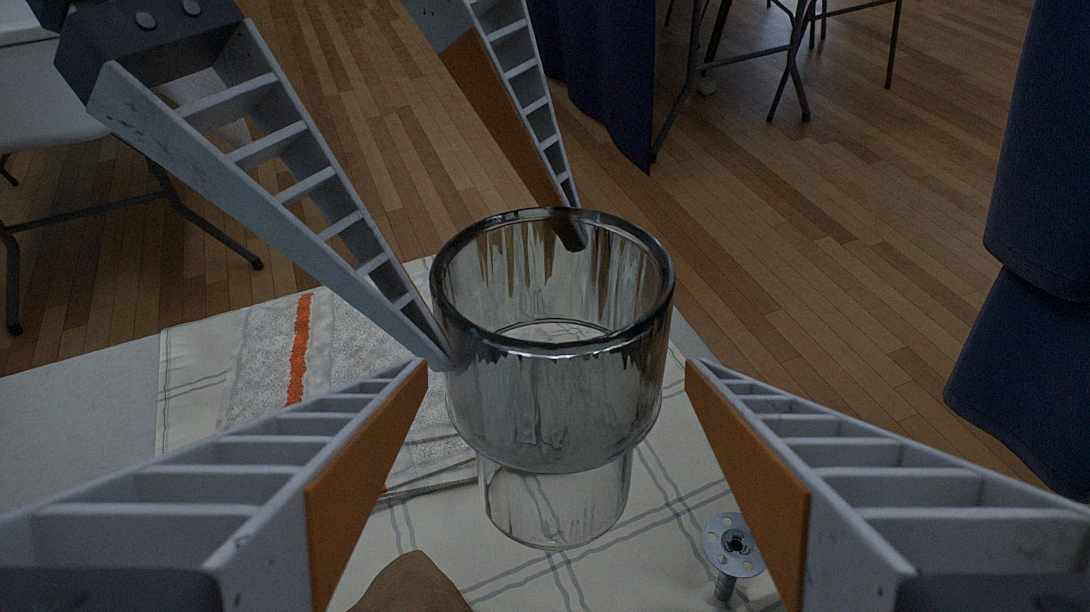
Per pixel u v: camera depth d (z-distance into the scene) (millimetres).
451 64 242
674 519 414
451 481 433
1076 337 402
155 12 156
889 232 1788
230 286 1765
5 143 1227
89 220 2034
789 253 1745
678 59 2674
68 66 158
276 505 86
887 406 1368
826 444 111
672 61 2663
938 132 2155
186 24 160
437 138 2298
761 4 3073
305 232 175
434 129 2347
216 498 99
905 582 70
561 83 2568
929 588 68
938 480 97
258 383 497
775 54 2661
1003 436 466
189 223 1993
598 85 2149
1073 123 353
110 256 1891
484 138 2281
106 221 2025
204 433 482
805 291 1635
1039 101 367
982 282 1625
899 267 1682
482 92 241
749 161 2085
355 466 115
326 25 3166
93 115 167
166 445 476
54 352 1614
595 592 383
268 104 184
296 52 2938
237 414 482
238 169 165
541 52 2503
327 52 2919
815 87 2432
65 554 86
